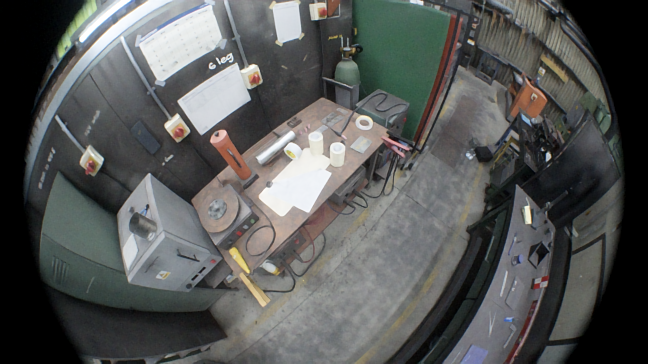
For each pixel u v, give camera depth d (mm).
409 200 1886
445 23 774
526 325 390
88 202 416
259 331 1305
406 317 1287
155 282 596
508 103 2622
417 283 1441
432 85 1278
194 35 568
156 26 371
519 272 631
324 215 1698
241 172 1024
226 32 687
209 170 1196
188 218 945
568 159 484
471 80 3378
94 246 346
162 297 765
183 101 766
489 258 900
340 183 1081
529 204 842
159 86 599
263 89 1150
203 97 853
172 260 652
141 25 299
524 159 1056
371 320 1318
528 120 1357
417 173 2050
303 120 1397
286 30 937
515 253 704
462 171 2010
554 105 2039
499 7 1604
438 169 2055
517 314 486
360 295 1453
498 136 2309
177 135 785
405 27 1032
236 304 1445
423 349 947
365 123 1330
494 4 1598
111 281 389
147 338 476
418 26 944
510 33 1995
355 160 1158
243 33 763
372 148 1199
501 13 1719
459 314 778
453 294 1151
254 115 1236
